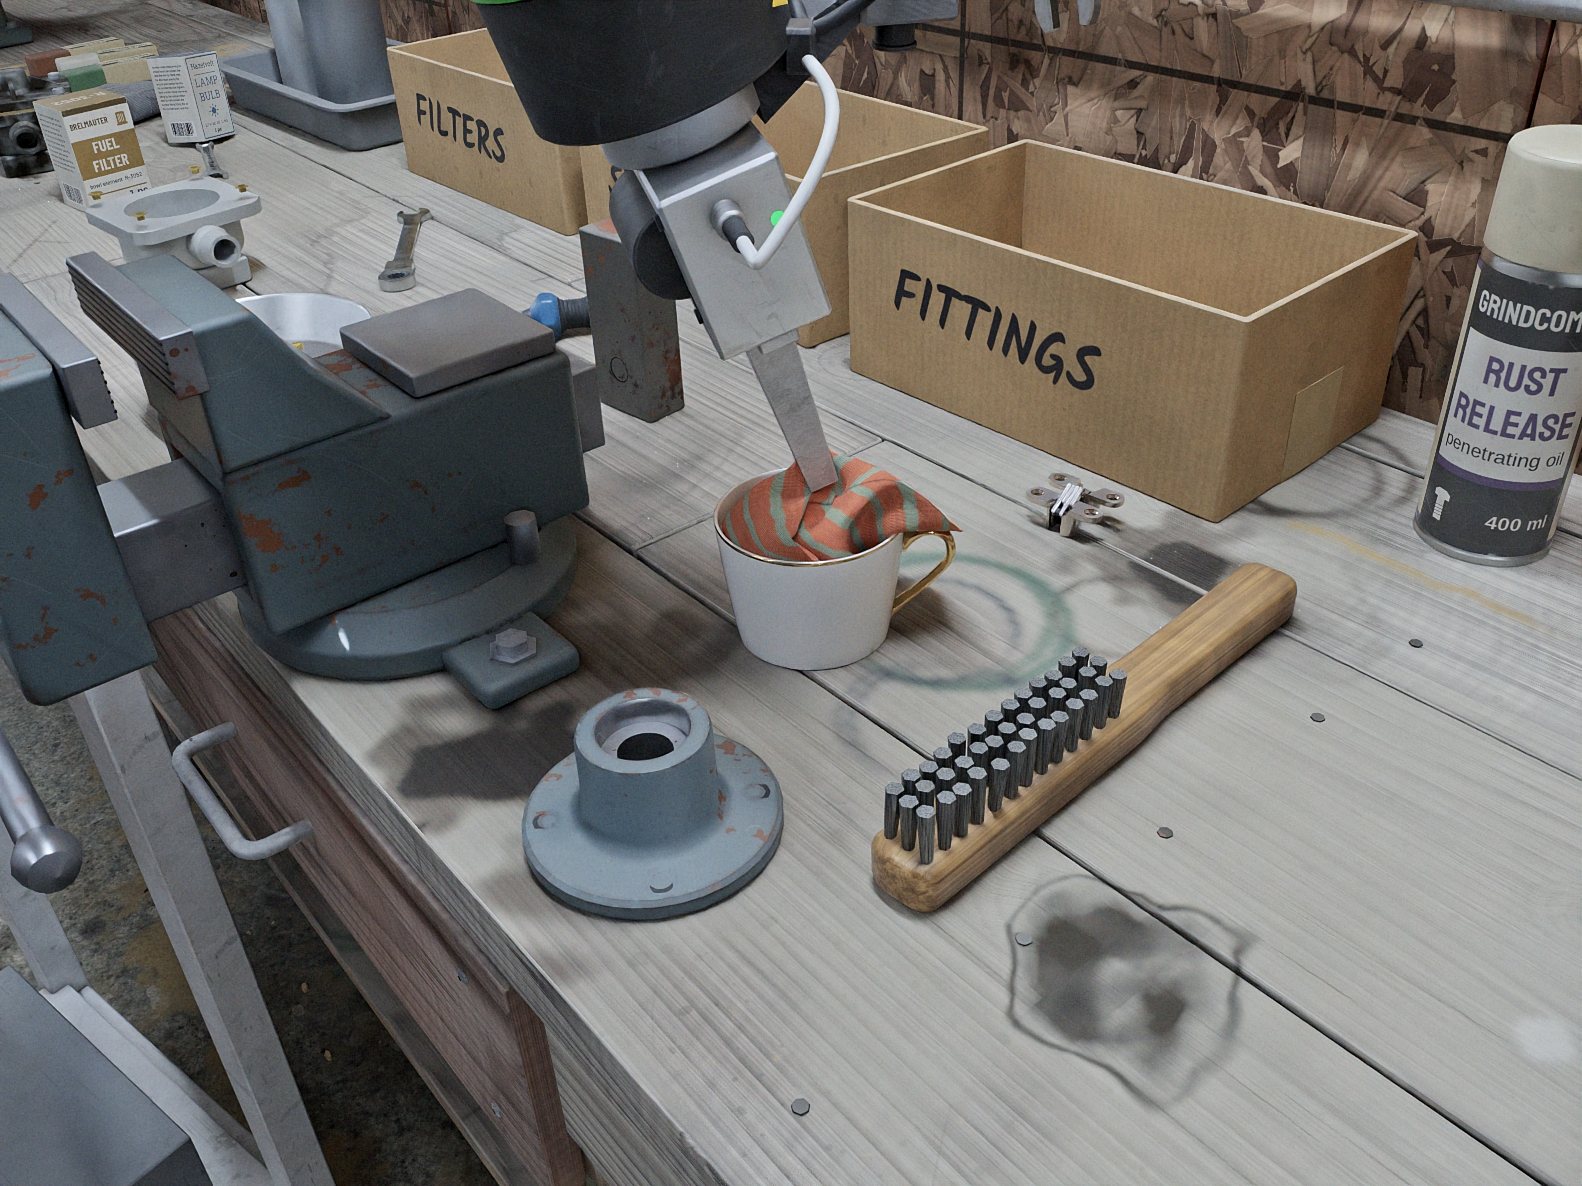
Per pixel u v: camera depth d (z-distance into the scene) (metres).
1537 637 0.625
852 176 0.888
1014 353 0.778
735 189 0.459
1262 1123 0.423
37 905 1.247
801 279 0.485
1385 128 0.762
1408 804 0.537
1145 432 0.729
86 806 1.737
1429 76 0.732
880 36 0.495
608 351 0.840
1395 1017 0.453
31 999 1.158
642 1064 0.451
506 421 0.643
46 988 1.294
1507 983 0.463
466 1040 0.620
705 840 0.520
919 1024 0.460
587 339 0.957
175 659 0.869
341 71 1.448
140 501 0.588
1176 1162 0.413
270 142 1.431
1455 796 0.540
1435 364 0.792
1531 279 0.601
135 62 1.683
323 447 0.589
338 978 1.486
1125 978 0.472
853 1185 0.411
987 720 0.521
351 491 0.606
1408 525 0.710
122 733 0.794
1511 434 0.638
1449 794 0.541
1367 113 0.766
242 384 0.549
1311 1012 0.457
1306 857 0.516
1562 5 0.643
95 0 2.216
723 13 0.436
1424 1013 0.454
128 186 1.258
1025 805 0.516
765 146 0.462
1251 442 0.708
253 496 0.577
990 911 0.501
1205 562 0.689
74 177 1.234
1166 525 0.720
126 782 0.807
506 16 0.437
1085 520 0.697
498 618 0.641
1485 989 0.461
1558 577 0.665
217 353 0.537
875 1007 0.467
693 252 0.468
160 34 1.948
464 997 0.589
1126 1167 0.413
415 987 0.665
